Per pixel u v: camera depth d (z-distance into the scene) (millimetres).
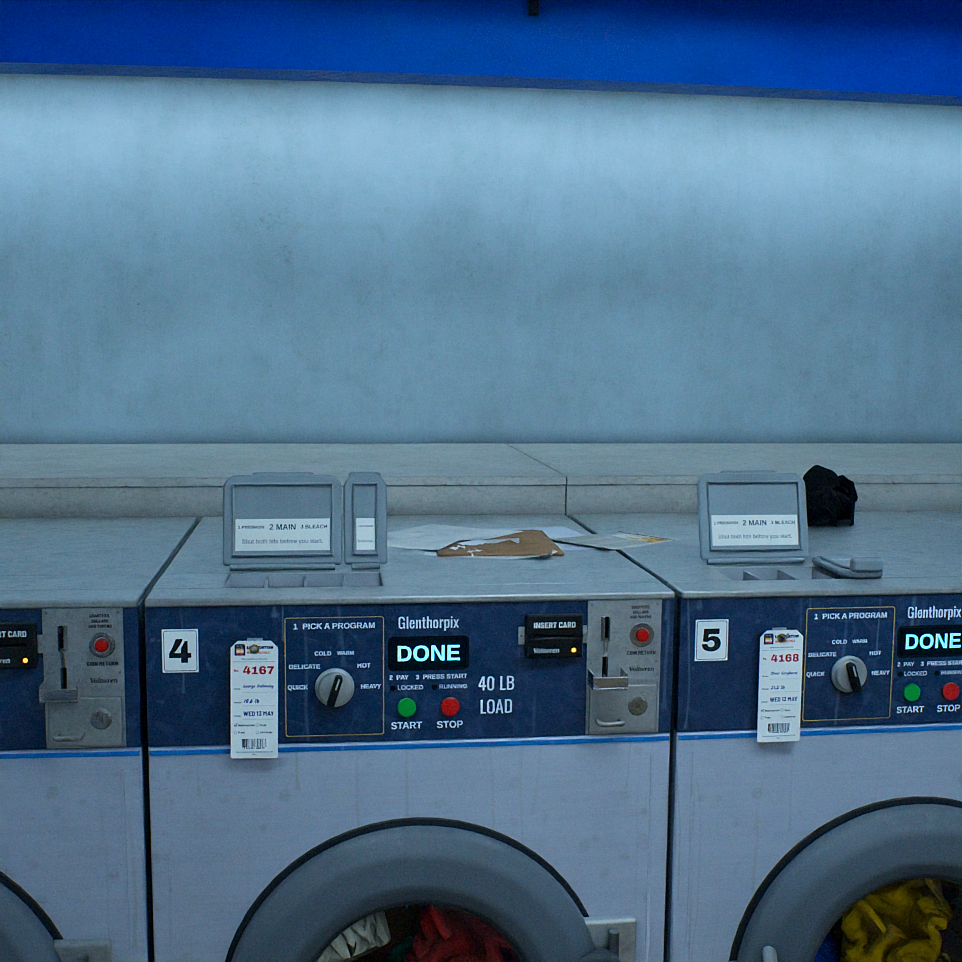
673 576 1963
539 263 3573
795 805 1906
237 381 3504
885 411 3747
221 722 1784
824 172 3648
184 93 3405
